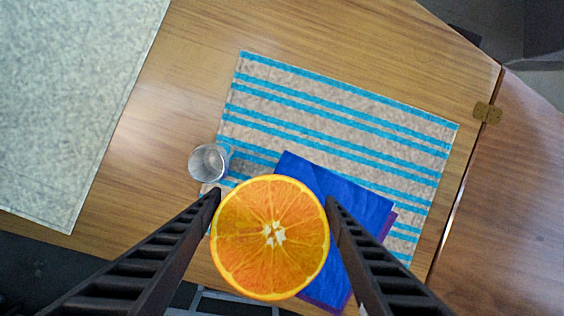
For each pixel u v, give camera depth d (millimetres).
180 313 564
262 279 131
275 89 472
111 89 452
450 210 527
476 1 1460
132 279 79
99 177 465
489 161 516
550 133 521
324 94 479
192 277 489
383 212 499
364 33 481
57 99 447
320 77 476
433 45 492
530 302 544
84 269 1406
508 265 534
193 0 456
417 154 500
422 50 491
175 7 454
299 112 478
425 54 492
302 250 138
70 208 461
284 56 473
